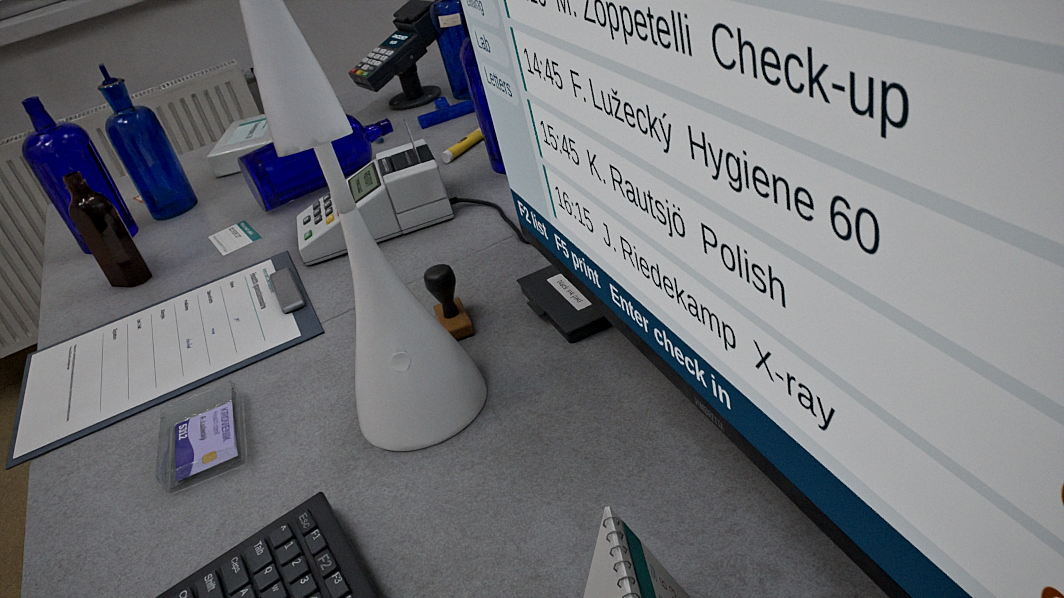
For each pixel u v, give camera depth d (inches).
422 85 58.74
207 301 37.50
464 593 20.80
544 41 16.90
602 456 23.74
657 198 14.77
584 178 17.96
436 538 22.55
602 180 16.99
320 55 97.76
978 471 9.44
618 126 15.11
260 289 37.29
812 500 13.79
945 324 8.97
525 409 26.27
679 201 13.98
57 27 83.17
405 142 49.61
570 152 18.13
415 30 53.10
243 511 25.26
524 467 24.09
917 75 7.93
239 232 43.71
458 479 24.29
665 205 14.57
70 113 88.16
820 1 8.78
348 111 57.56
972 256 8.20
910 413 10.23
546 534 21.79
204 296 38.00
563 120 17.73
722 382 15.35
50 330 39.05
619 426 24.62
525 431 25.39
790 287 11.71
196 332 35.26
